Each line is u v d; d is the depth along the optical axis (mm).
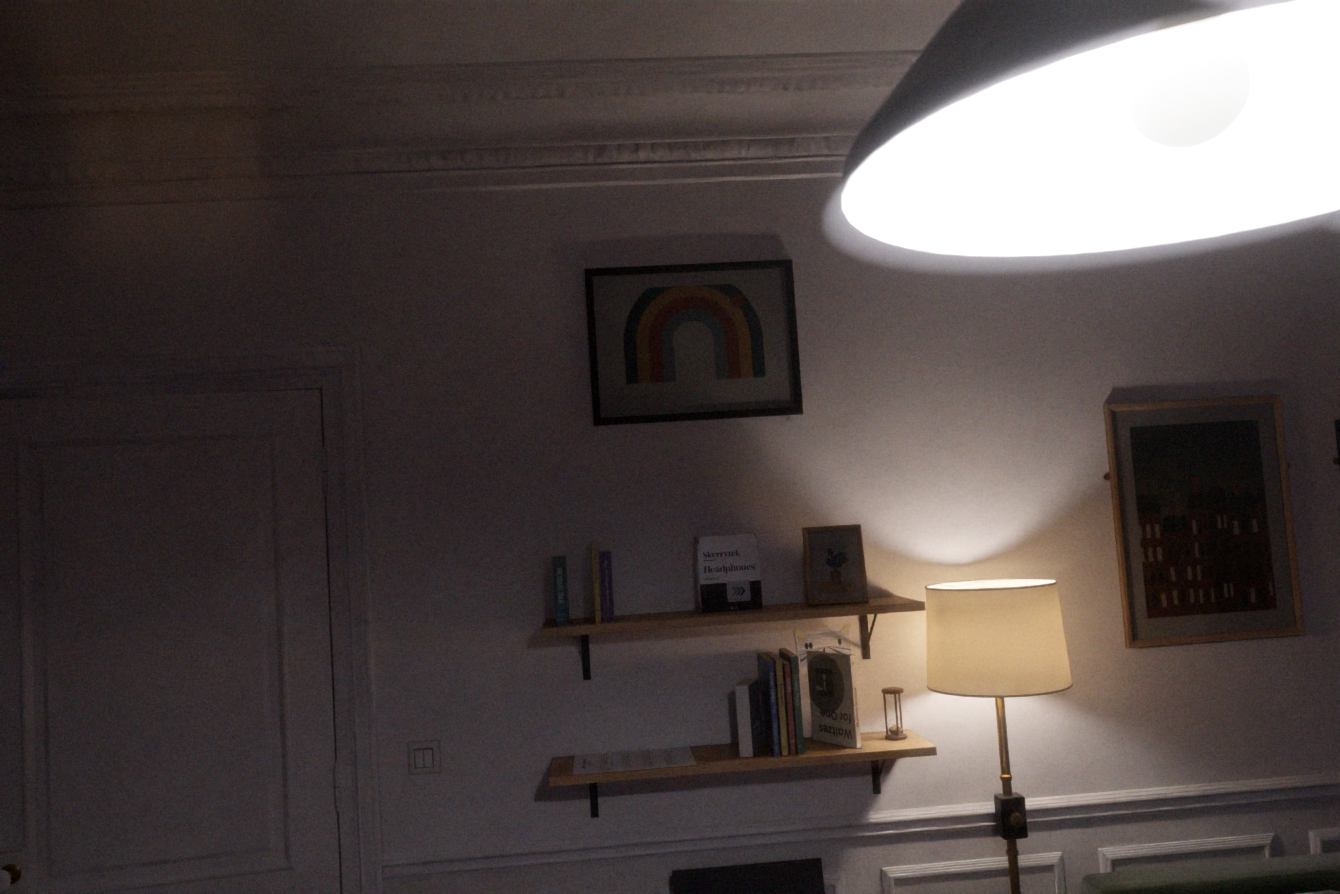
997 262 2848
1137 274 2873
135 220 2697
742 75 2598
